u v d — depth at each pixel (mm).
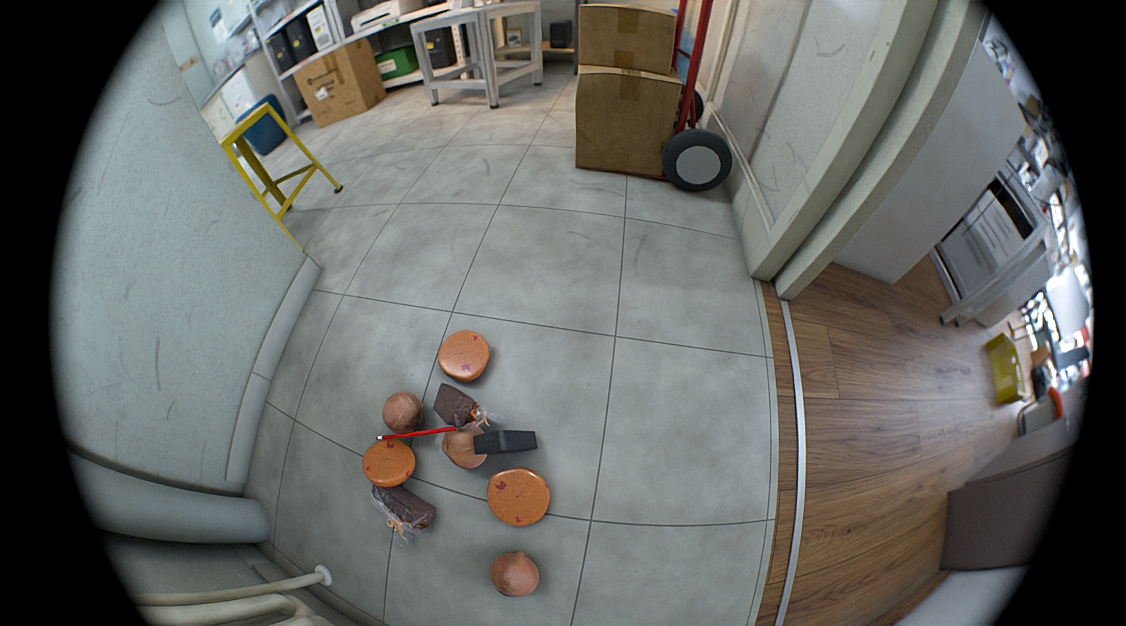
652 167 752
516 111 1026
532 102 1076
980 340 519
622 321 561
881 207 441
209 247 269
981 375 428
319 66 865
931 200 329
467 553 359
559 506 405
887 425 425
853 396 471
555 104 1060
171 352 190
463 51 1172
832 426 444
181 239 193
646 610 312
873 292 618
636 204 724
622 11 407
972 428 336
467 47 1325
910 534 262
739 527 373
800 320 566
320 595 261
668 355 528
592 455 445
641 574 346
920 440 384
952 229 749
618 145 707
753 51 519
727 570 335
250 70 738
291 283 526
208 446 257
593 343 539
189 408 224
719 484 414
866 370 499
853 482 377
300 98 1403
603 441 456
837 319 569
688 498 406
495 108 1047
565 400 489
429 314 565
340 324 551
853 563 282
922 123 137
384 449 405
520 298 584
